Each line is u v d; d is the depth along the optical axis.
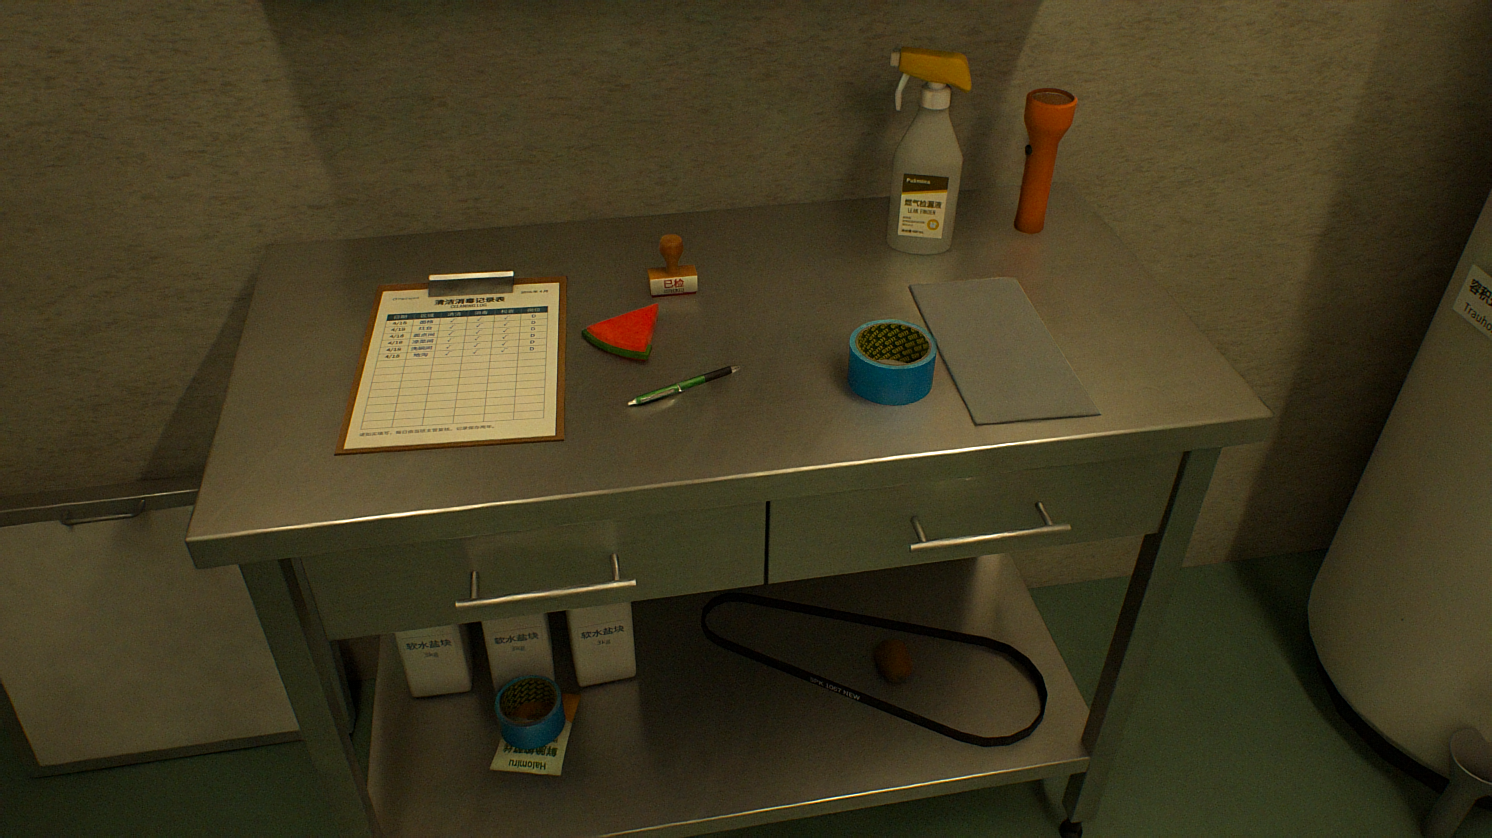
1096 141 1.617
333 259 1.451
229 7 1.298
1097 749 1.621
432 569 1.172
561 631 1.810
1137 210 1.703
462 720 1.675
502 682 1.698
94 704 1.785
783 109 1.499
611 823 1.547
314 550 1.091
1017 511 1.283
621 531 1.189
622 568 1.222
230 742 1.872
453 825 1.542
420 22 1.347
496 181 1.486
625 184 1.523
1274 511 2.190
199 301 1.512
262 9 1.306
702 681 1.736
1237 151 1.672
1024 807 1.823
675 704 1.702
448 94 1.405
